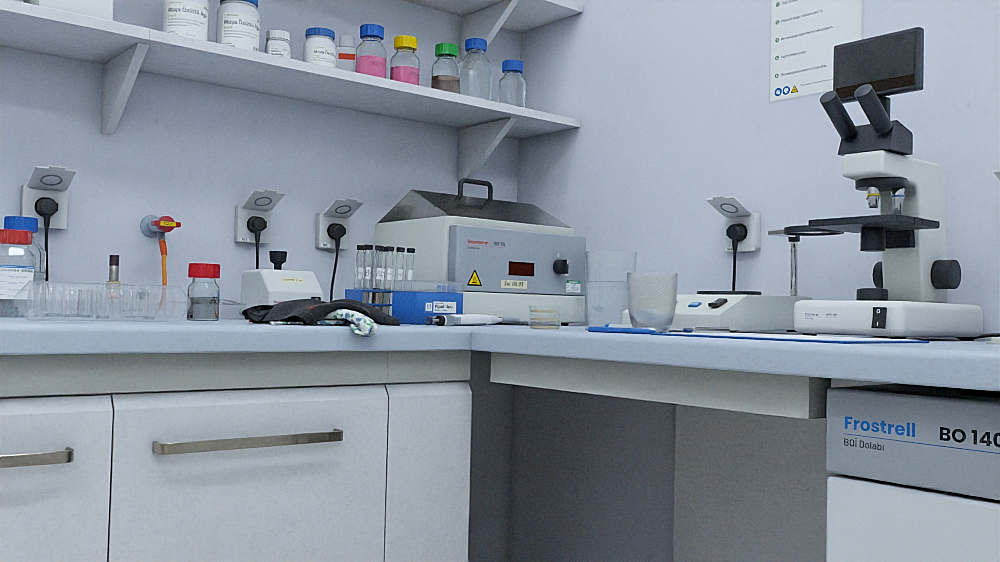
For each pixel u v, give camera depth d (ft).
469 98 7.038
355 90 6.664
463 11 7.873
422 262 6.599
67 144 5.975
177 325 4.284
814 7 6.108
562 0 7.669
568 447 7.763
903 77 4.797
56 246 5.927
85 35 5.449
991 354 3.129
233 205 6.688
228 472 4.531
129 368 4.261
